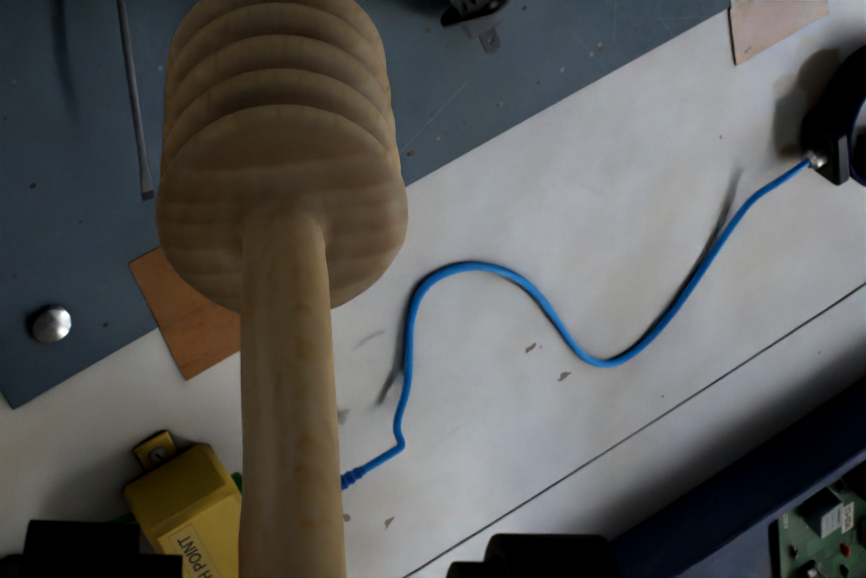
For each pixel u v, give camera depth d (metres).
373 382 0.574
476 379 0.602
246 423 0.102
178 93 0.127
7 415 0.497
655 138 0.580
